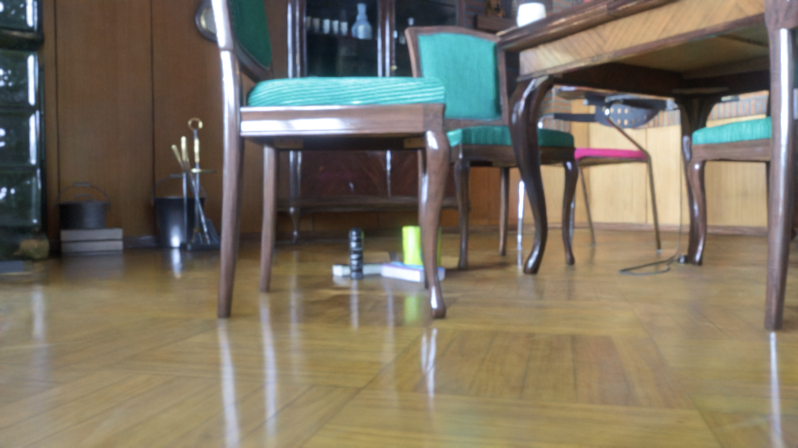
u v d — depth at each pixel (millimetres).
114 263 2502
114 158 3445
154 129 3547
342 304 1447
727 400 727
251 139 1375
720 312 1296
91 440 621
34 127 2671
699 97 2422
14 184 2643
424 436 627
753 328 1131
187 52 3629
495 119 2613
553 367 882
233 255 1274
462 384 805
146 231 3538
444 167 1228
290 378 839
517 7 4949
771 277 1114
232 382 822
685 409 698
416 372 863
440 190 1237
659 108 2802
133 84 3485
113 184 3445
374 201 3749
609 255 2668
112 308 1415
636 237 3938
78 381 830
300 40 3495
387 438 622
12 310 1396
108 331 1158
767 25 1118
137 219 3513
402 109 1234
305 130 1254
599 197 5243
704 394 751
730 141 2075
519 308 1371
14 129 2637
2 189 2621
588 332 1114
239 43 1324
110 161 3435
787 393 750
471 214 4700
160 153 3567
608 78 2189
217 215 3740
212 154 3716
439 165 1225
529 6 1975
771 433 622
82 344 1051
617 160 2767
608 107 2707
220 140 3738
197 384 814
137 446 605
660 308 1352
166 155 3584
